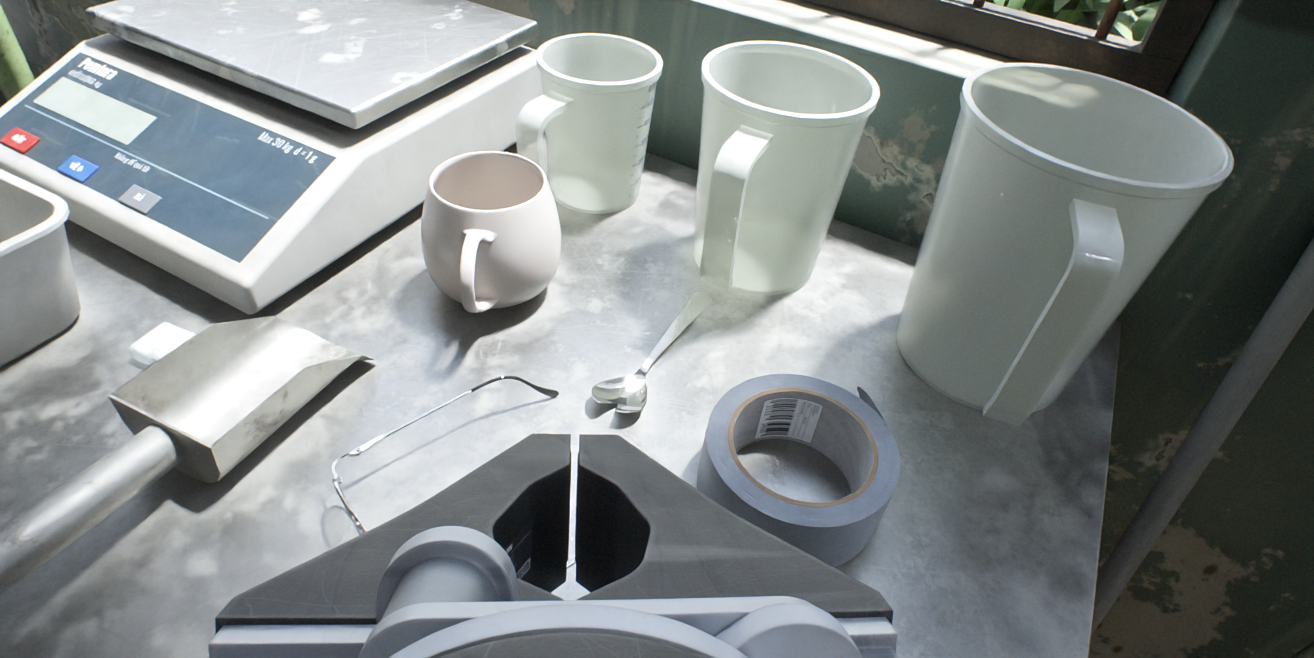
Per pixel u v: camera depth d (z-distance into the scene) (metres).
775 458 0.481
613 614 0.070
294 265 0.526
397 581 0.089
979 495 0.473
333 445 0.455
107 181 0.551
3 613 0.361
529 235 0.512
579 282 0.592
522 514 0.138
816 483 0.469
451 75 0.613
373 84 0.568
